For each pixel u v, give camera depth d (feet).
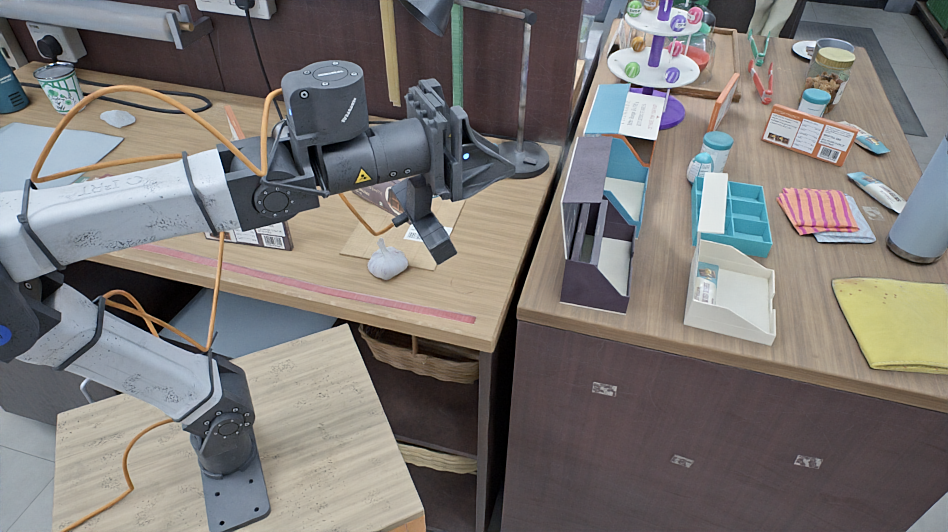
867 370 2.679
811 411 2.844
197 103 4.707
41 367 4.705
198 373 2.216
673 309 2.933
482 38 4.024
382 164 1.945
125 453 2.371
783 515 3.422
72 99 4.465
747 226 3.338
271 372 2.981
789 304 2.974
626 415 3.234
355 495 2.522
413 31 4.125
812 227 3.362
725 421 3.051
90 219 1.663
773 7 8.603
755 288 3.043
